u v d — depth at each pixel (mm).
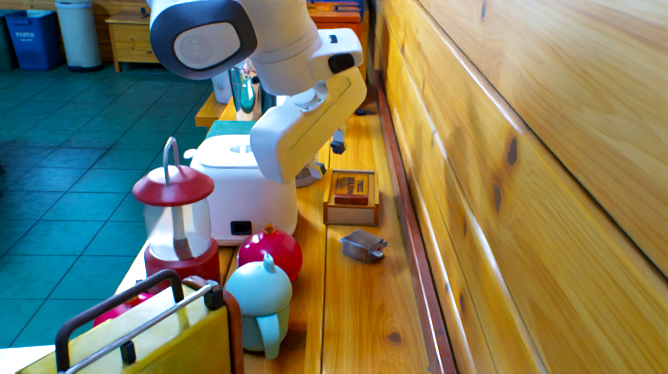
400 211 1041
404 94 1195
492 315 515
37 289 2340
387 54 1617
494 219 512
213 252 790
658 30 263
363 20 2166
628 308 283
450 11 734
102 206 2988
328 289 862
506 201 478
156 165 3476
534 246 411
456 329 658
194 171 761
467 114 623
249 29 642
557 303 369
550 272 381
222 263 921
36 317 2183
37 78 5138
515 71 464
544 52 402
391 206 1111
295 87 699
